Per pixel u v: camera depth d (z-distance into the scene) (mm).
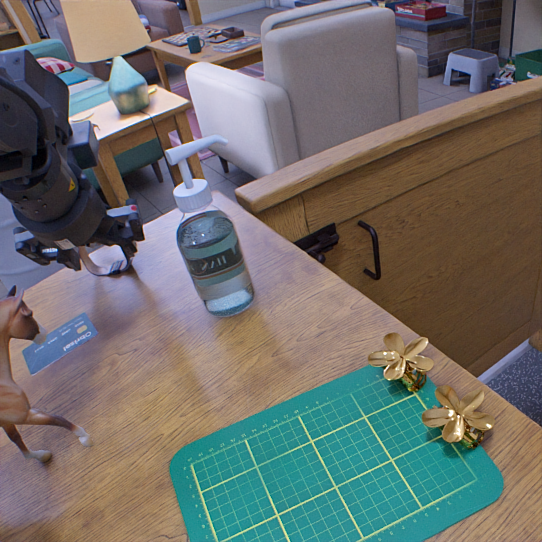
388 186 819
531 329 1588
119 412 447
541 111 970
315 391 457
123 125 1718
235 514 384
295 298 538
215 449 420
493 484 400
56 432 433
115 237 499
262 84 1835
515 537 376
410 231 930
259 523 380
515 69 3326
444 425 412
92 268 571
